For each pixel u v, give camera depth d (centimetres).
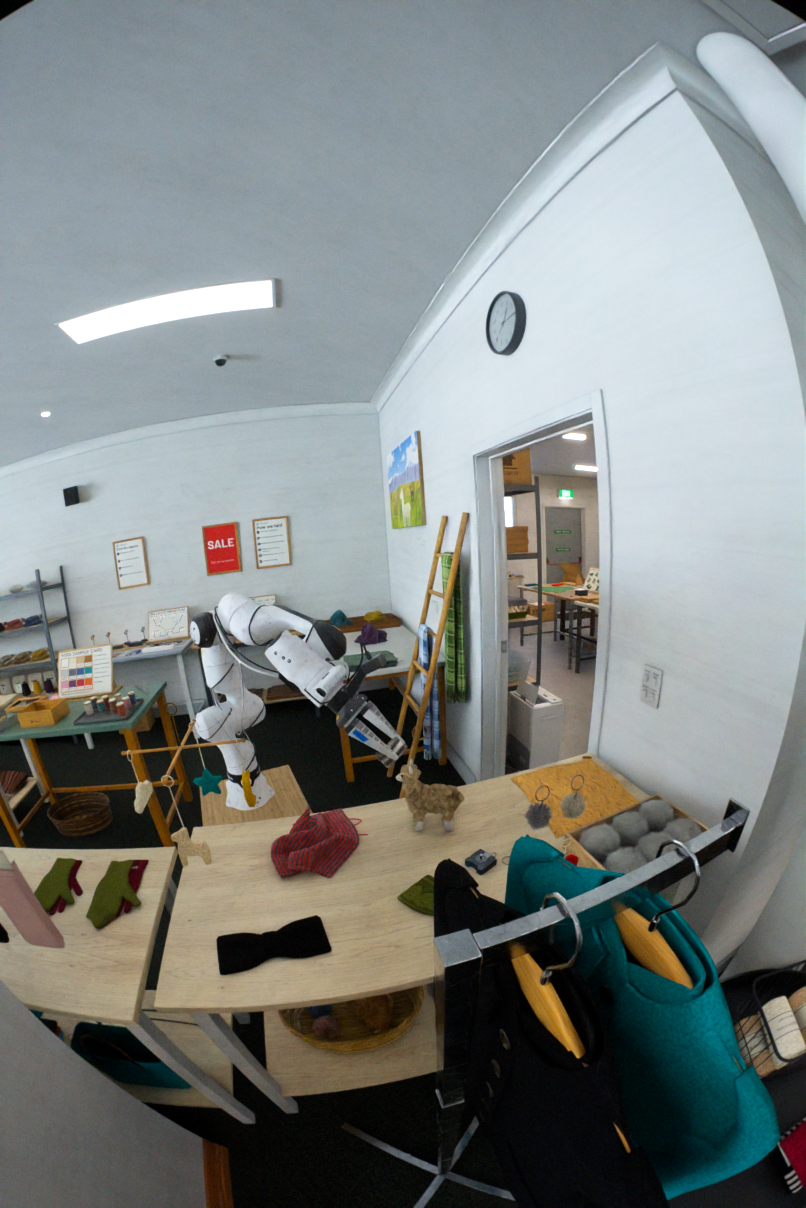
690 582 91.3
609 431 108.8
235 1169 53.6
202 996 55.4
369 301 188.6
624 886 22.1
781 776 71.7
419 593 340.1
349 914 78.5
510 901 48.5
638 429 97.1
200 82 29.3
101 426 298.0
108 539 359.1
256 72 31.5
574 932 21.5
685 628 95.1
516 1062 22.1
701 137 29.5
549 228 98.3
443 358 217.4
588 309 99.1
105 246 89.2
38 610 351.8
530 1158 19.7
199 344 205.8
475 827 104.8
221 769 309.7
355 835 103.8
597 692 134.7
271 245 124.4
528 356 138.3
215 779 81.8
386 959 66.8
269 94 41.6
